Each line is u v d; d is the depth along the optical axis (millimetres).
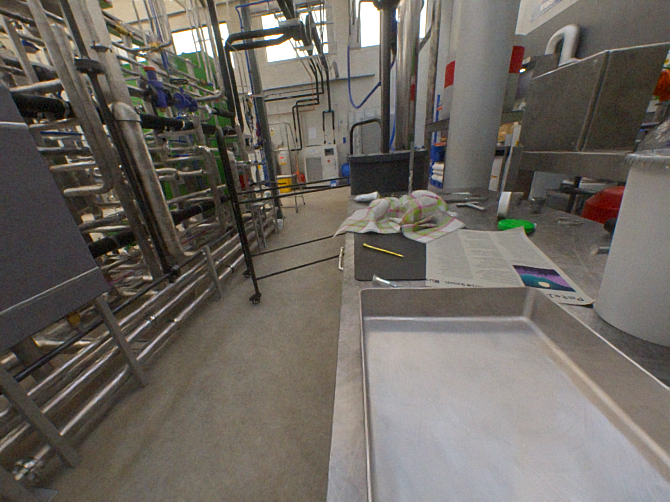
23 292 782
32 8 912
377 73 6516
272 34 2679
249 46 2907
